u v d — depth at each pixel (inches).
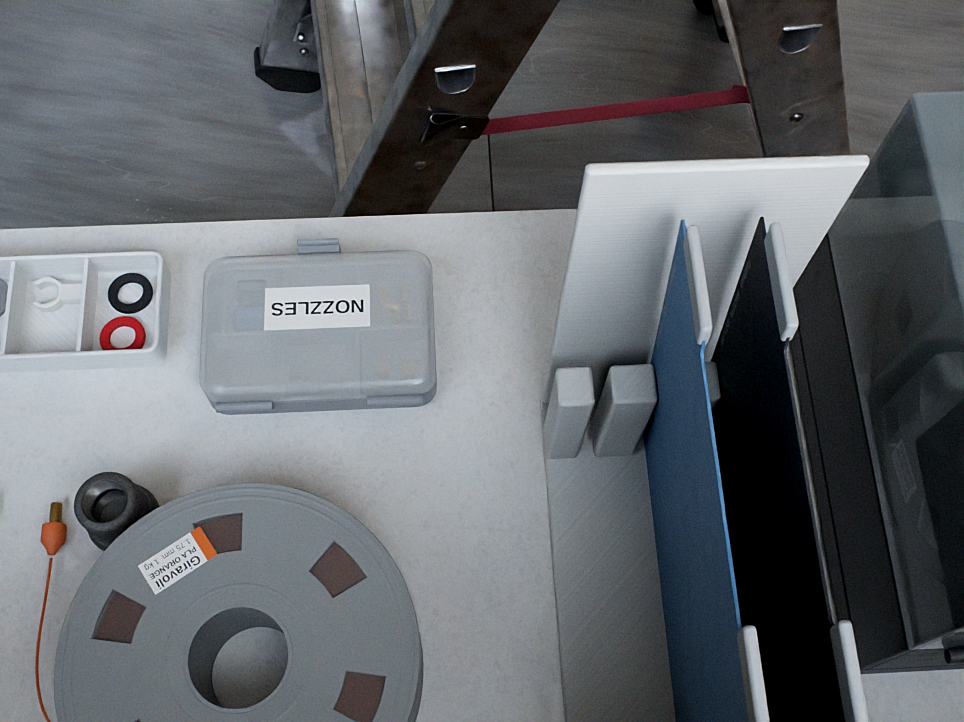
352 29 50.40
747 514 23.02
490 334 30.13
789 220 20.72
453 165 43.79
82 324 28.90
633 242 21.19
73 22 64.33
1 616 27.03
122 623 24.63
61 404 29.13
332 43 50.08
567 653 26.57
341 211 46.07
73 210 59.63
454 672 26.74
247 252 30.93
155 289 30.32
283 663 26.74
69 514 28.02
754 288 20.82
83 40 63.86
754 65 40.83
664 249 21.51
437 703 26.46
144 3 64.94
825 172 19.23
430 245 31.13
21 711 26.21
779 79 41.90
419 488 28.46
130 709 23.79
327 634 24.46
